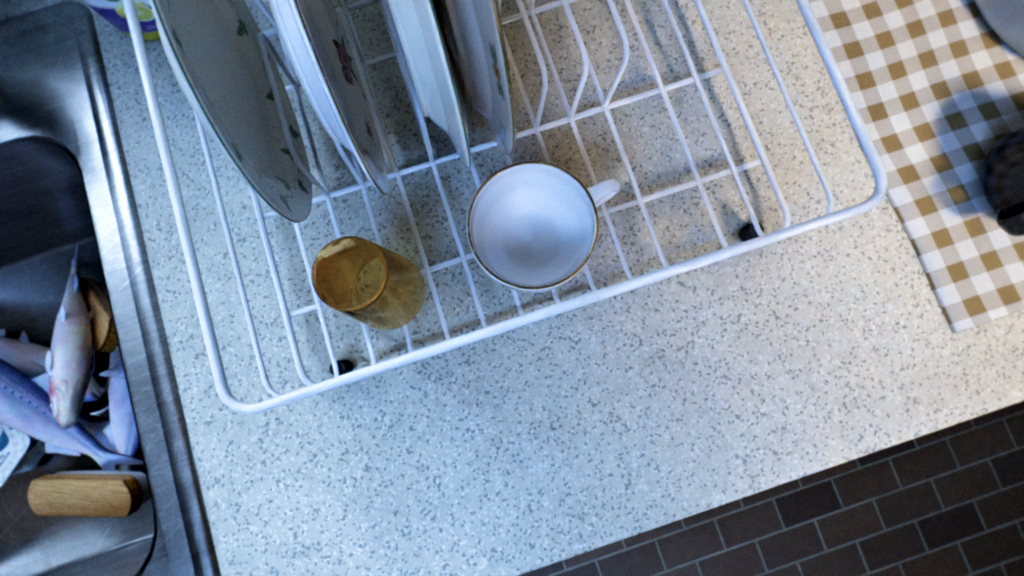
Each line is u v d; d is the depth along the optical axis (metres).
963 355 0.421
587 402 0.420
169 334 0.434
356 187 0.428
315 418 0.422
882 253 0.434
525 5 0.471
